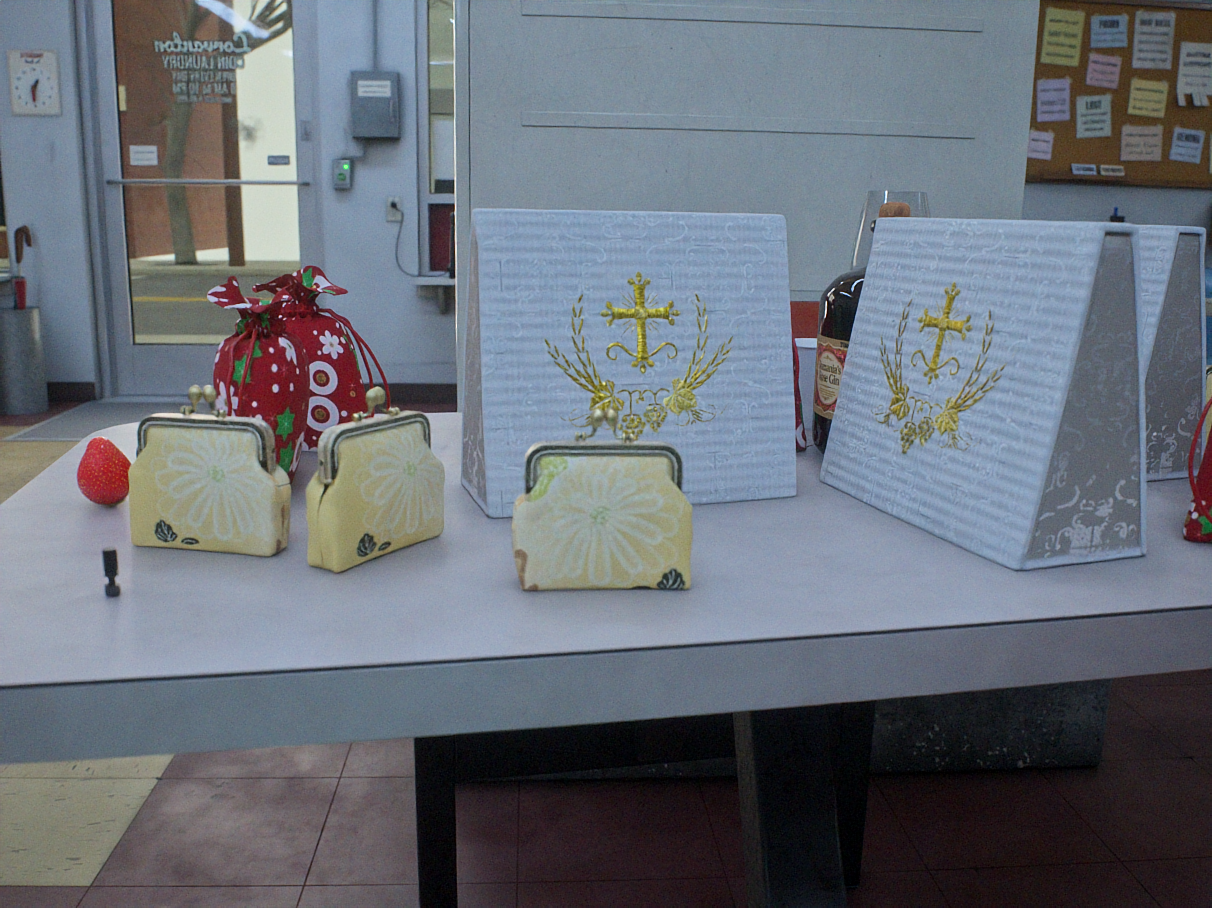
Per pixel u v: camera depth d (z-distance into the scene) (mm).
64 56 4885
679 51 1601
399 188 5122
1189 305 822
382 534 626
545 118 1608
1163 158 5311
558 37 1586
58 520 690
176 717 468
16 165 4978
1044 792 1789
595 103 1611
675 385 747
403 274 5214
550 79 1599
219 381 725
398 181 5115
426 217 5233
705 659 515
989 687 552
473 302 728
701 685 517
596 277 727
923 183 1669
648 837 1648
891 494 740
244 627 520
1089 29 5146
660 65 1604
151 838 1610
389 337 5278
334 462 595
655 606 559
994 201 1682
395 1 4931
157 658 481
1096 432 620
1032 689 1822
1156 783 1817
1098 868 1573
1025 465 624
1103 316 604
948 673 545
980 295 678
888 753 1831
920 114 1645
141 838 1609
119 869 1530
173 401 5263
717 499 761
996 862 1589
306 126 5159
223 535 626
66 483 783
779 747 712
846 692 535
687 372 749
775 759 708
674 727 1284
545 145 1620
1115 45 5167
